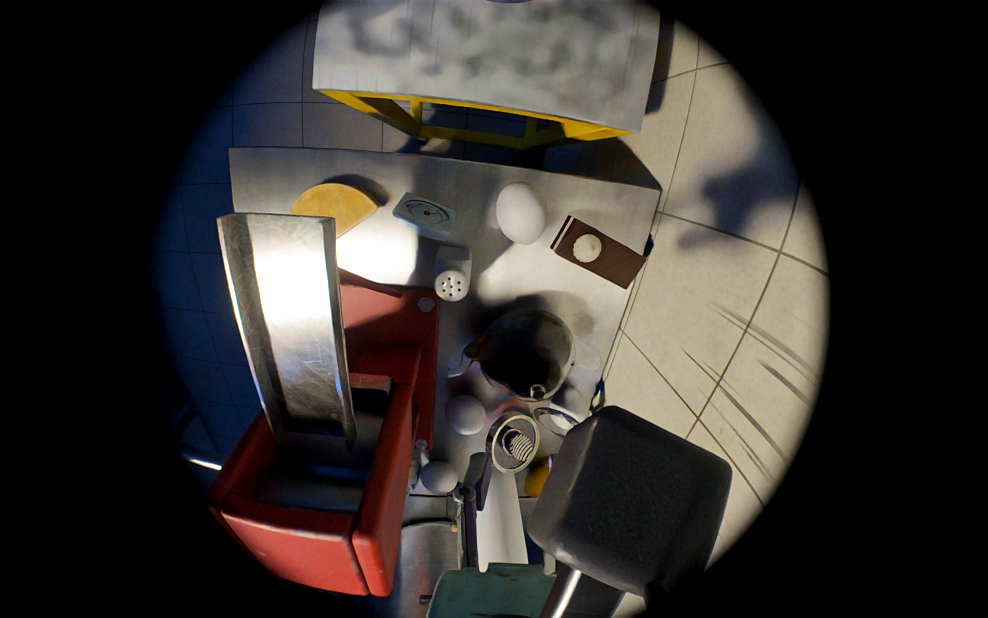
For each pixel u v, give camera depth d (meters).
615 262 0.401
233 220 0.197
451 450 0.600
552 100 0.317
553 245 0.417
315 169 0.364
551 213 0.409
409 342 0.467
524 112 0.345
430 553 0.621
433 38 0.283
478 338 0.488
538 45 0.292
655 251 0.429
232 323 1.308
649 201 0.409
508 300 0.462
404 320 0.450
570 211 0.409
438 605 0.081
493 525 0.484
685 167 0.368
